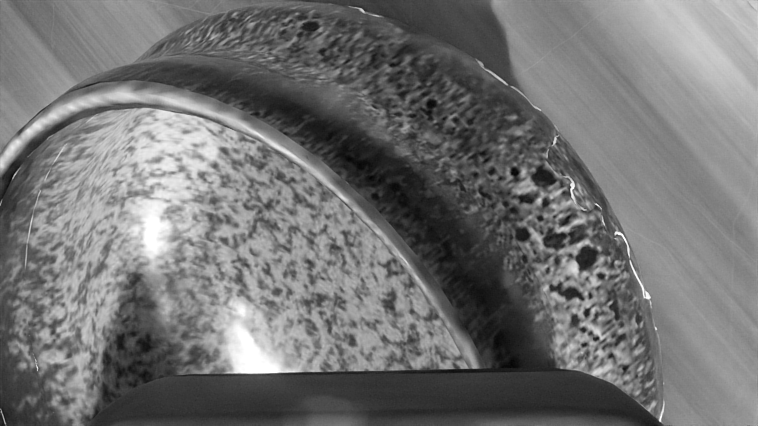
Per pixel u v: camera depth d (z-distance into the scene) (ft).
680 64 1.038
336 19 0.992
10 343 1.129
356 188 0.887
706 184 1.057
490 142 0.943
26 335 1.138
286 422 0.383
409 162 0.908
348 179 0.889
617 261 0.957
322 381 0.446
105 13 1.290
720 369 1.099
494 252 0.909
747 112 1.024
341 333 1.196
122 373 1.209
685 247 1.082
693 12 1.020
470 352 0.880
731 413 1.107
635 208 1.092
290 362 1.221
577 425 0.383
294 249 1.189
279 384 0.441
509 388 0.426
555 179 0.947
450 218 0.899
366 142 0.906
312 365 1.215
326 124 0.907
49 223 1.109
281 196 1.174
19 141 1.014
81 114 0.981
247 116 0.906
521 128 0.955
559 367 0.923
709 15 1.015
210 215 1.198
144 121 1.138
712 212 1.062
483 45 1.112
